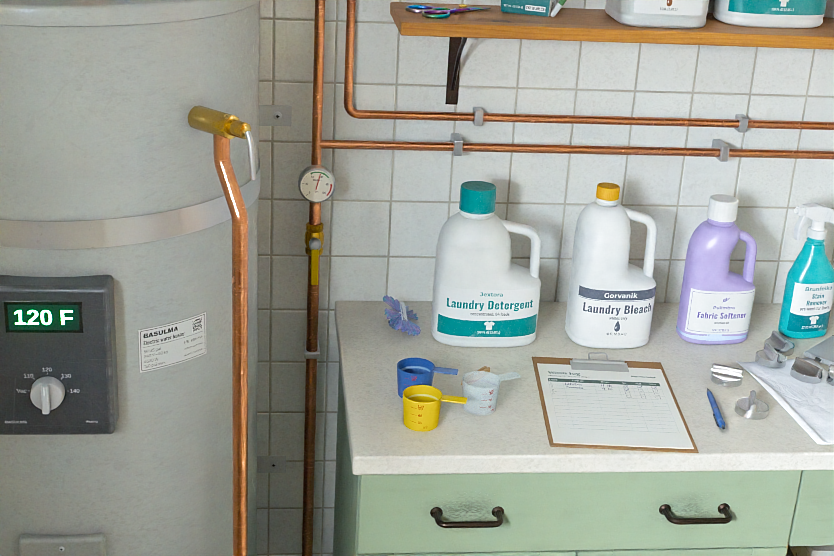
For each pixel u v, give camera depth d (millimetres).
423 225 2367
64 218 1624
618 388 2096
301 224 2340
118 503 1800
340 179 2316
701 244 2225
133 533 1828
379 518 1915
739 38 2089
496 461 1876
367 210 2344
